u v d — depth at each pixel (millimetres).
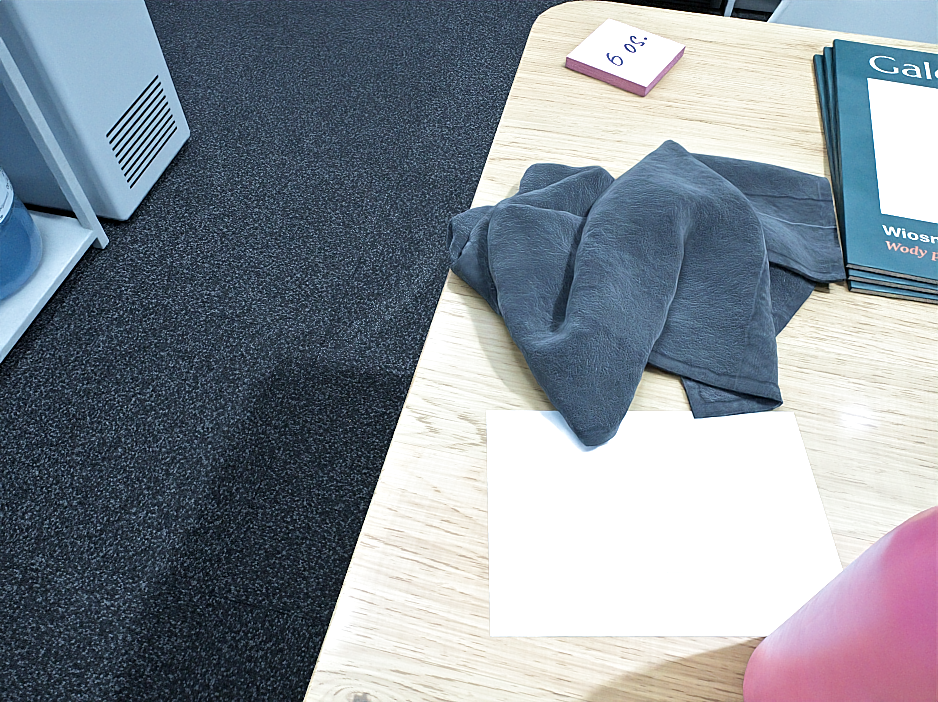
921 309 476
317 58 1947
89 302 1430
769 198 530
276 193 1627
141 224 1561
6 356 1349
